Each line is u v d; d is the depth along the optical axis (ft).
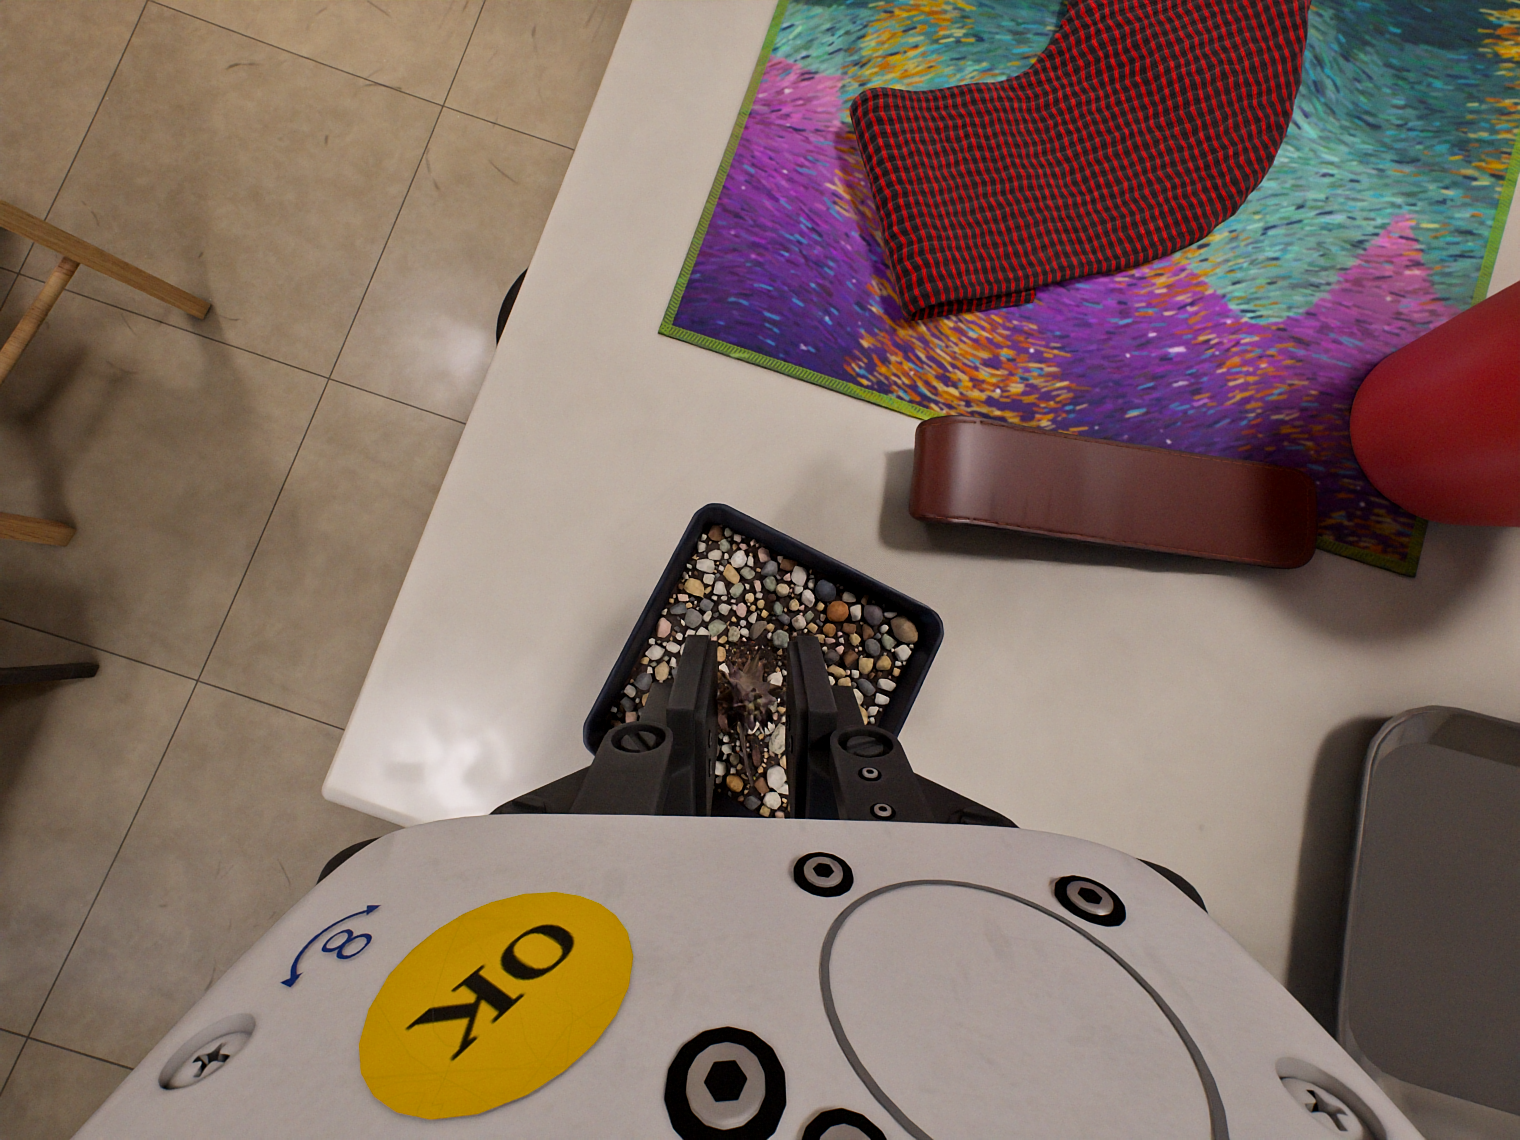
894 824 0.246
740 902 0.197
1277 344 0.864
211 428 3.847
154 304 3.928
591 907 0.194
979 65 0.905
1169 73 0.879
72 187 4.001
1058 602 0.827
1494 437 0.683
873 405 0.853
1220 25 0.885
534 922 0.189
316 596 3.744
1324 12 0.917
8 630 3.703
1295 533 0.810
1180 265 0.875
